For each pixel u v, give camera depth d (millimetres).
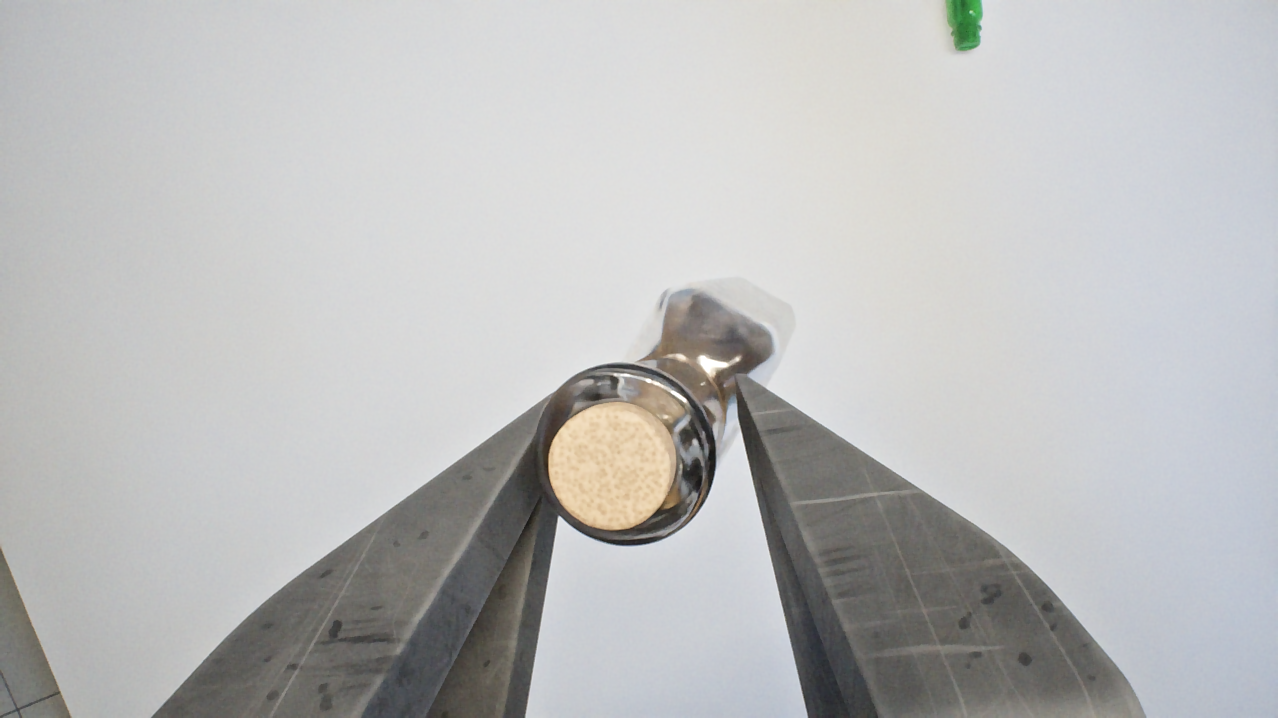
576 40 517
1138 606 527
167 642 529
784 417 110
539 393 523
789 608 105
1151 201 519
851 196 519
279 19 517
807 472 95
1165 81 517
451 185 520
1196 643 527
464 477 105
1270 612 527
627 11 516
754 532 526
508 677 103
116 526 527
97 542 527
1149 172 518
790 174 519
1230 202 519
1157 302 521
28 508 527
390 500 526
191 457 525
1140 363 522
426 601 80
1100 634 527
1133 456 524
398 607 80
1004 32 516
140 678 530
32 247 521
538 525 117
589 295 522
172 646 529
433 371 523
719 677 529
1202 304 521
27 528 527
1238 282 520
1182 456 524
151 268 522
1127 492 524
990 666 62
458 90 518
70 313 523
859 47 516
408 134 519
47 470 526
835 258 520
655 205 520
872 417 523
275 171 520
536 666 529
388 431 524
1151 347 522
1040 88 517
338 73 518
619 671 529
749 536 526
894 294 521
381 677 70
